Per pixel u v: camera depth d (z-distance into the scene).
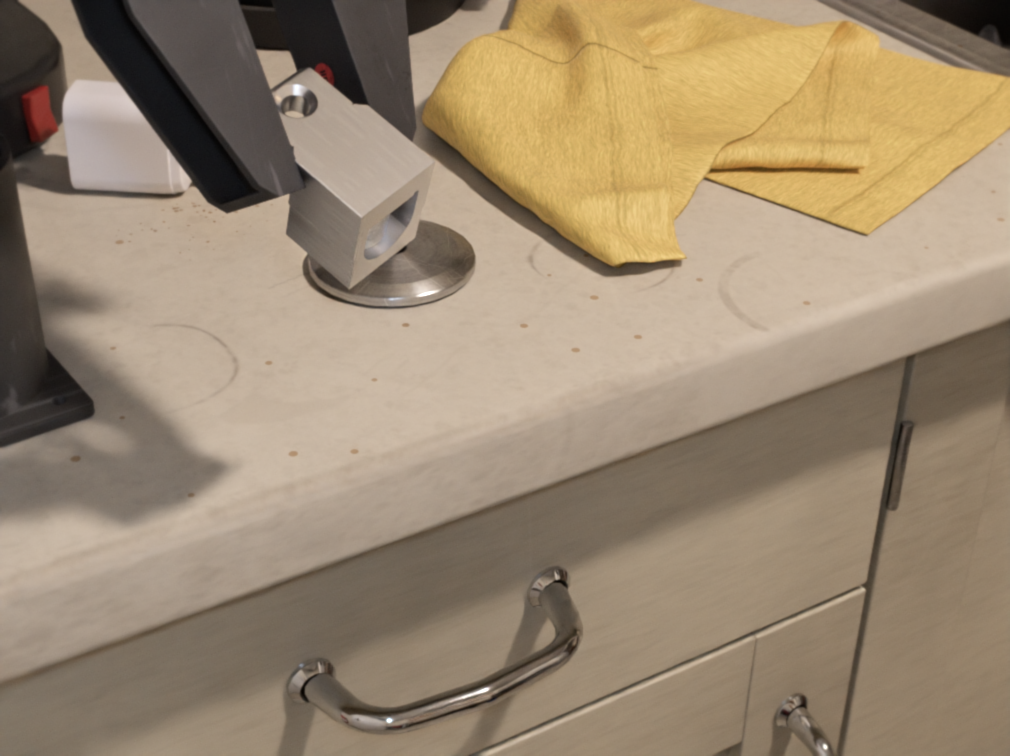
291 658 0.641
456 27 0.900
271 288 0.665
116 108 0.705
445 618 0.677
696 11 0.886
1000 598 0.926
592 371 0.619
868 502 0.797
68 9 0.912
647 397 0.622
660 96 0.792
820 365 0.668
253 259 0.684
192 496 0.551
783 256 0.695
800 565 0.793
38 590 0.516
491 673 0.709
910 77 0.849
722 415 0.651
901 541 0.829
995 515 0.880
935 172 0.756
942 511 0.836
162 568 0.538
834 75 0.843
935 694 0.922
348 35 0.480
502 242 0.700
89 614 0.531
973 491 0.842
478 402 0.600
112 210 0.718
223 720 0.638
